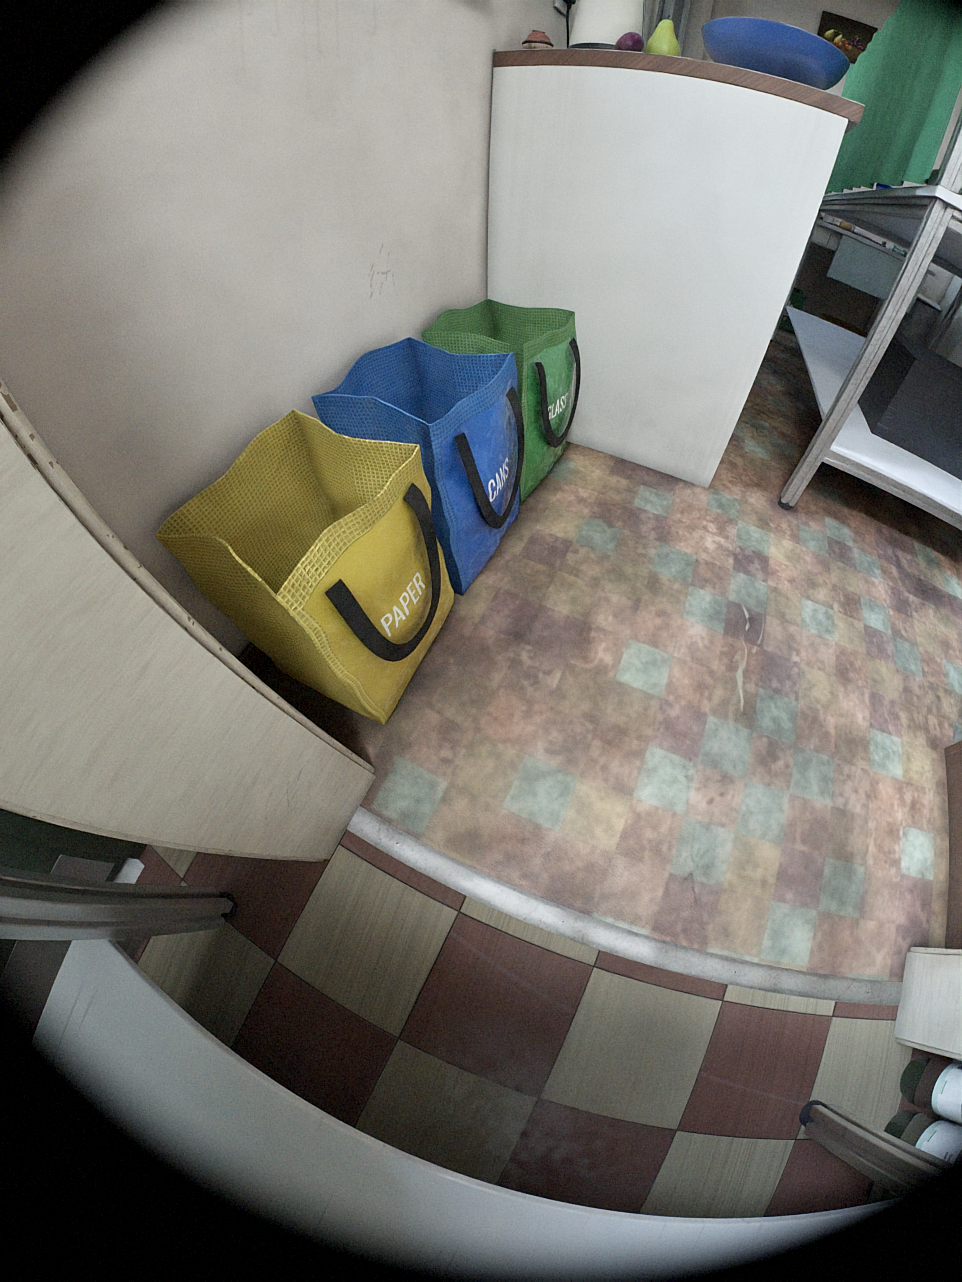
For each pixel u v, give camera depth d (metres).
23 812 0.104
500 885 0.487
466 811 0.547
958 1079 0.206
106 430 0.276
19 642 0.102
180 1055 0.155
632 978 0.422
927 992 0.333
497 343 0.667
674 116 0.469
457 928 0.446
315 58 0.241
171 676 0.199
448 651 0.702
